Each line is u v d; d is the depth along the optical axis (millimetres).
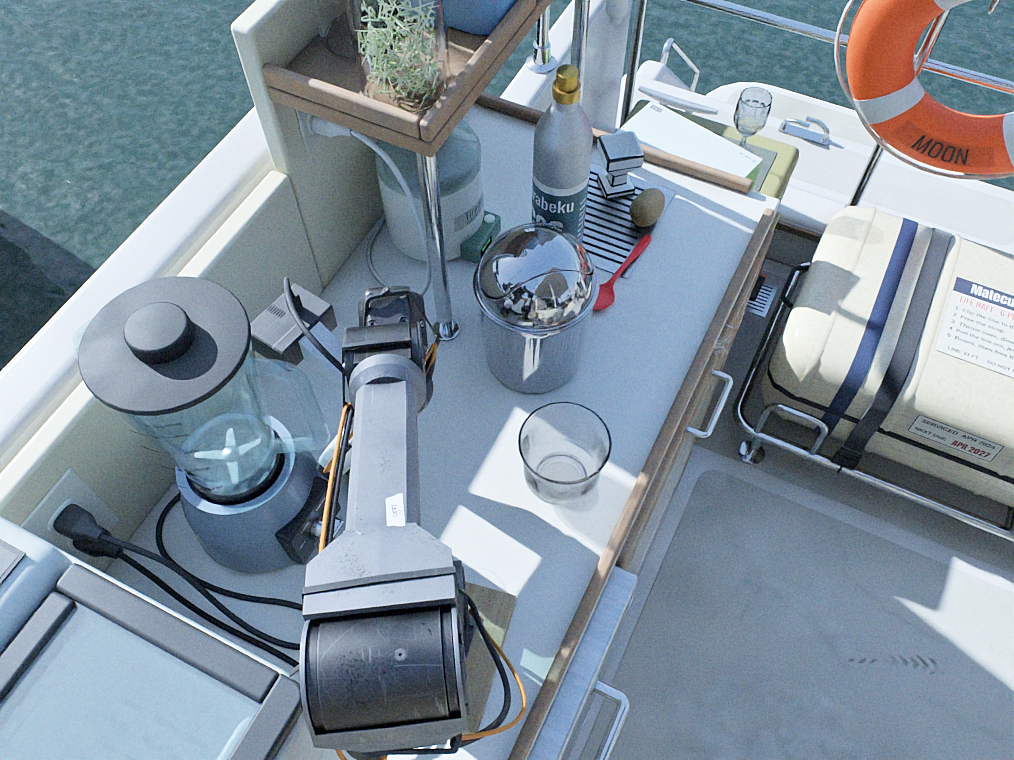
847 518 1911
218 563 918
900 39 1633
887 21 1615
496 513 946
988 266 1797
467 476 970
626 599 939
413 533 500
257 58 819
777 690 1718
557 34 1785
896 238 1837
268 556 875
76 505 807
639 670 1739
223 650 571
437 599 466
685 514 1915
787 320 1781
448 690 447
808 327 1727
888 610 1801
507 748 821
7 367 824
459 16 868
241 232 900
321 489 875
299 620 885
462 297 1103
